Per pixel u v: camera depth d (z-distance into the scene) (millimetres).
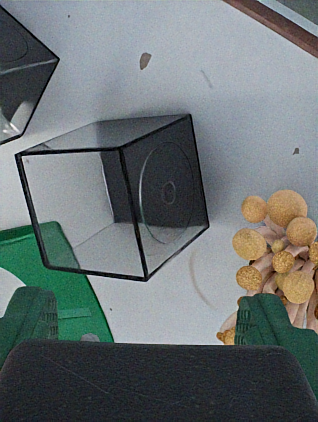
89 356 52
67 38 348
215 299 366
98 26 332
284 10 373
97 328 439
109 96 348
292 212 261
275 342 119
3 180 437
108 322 434
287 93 285
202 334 385
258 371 50
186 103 321
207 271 361
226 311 365
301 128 289
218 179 329
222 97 307
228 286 356
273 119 295
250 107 300
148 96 333
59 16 344
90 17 332
